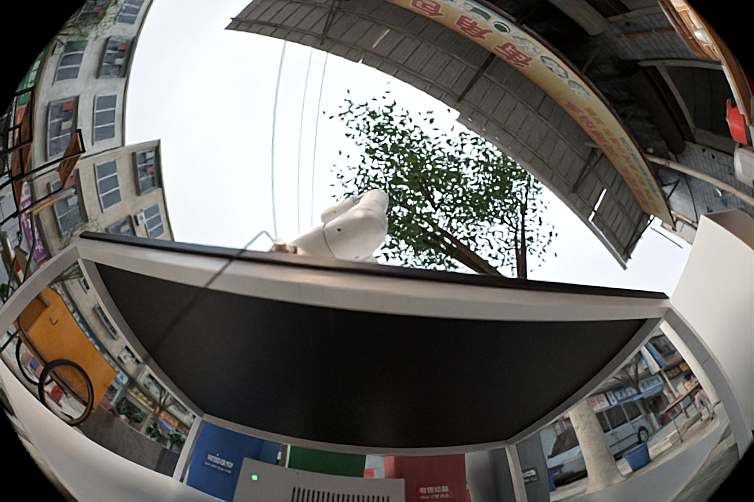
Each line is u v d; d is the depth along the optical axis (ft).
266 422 3.029
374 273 1.398
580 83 4.272
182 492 1.191
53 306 1.803
